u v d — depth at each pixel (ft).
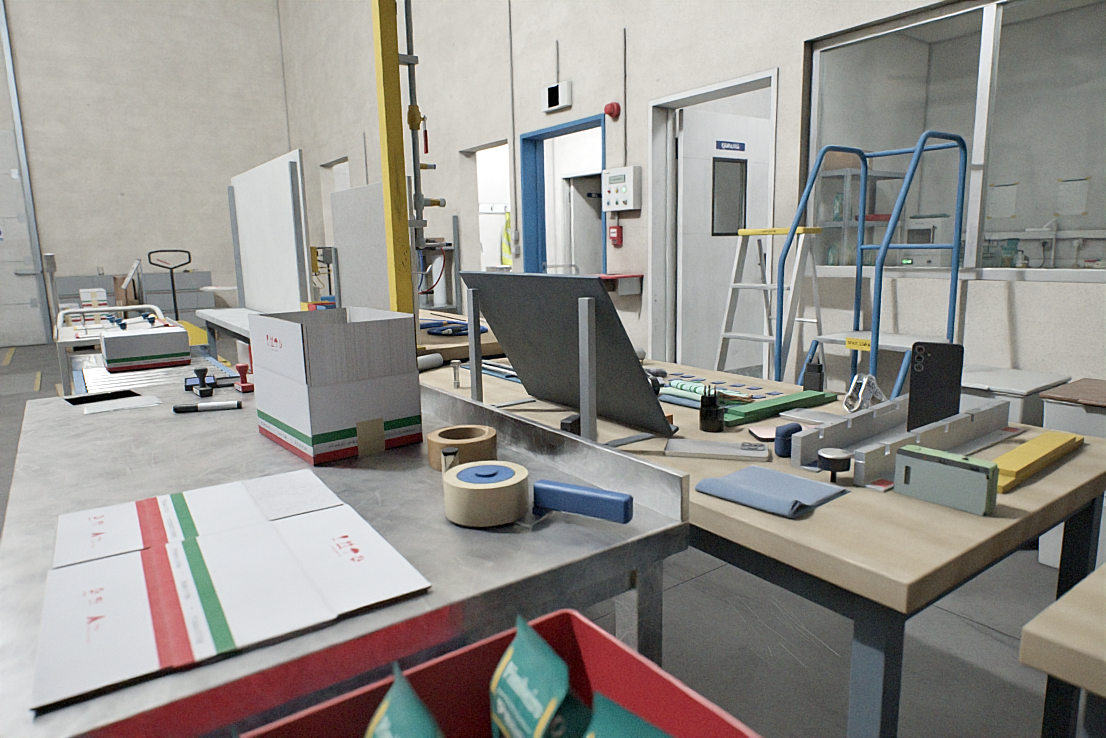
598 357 4.028
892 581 2.314
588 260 31.178
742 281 16.711
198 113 33.513
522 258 19.452
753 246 16.775
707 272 15.986
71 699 1.749
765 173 16.685
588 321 3.636
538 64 17.782
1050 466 3.384
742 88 13.164
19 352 28.606
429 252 24.222
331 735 1.636
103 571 2.423
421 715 1.416
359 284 7.985
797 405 4.607
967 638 6.816
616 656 1.859
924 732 5.534
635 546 2.664
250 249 13.003
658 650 2.954
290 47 34.181
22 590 2.349
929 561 2.419
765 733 5.561
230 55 34.000
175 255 33.703
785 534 2.666
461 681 1.835
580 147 28.665
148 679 1.840
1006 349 9.695
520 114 18.703
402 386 3.889
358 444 3.758
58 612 2.151
